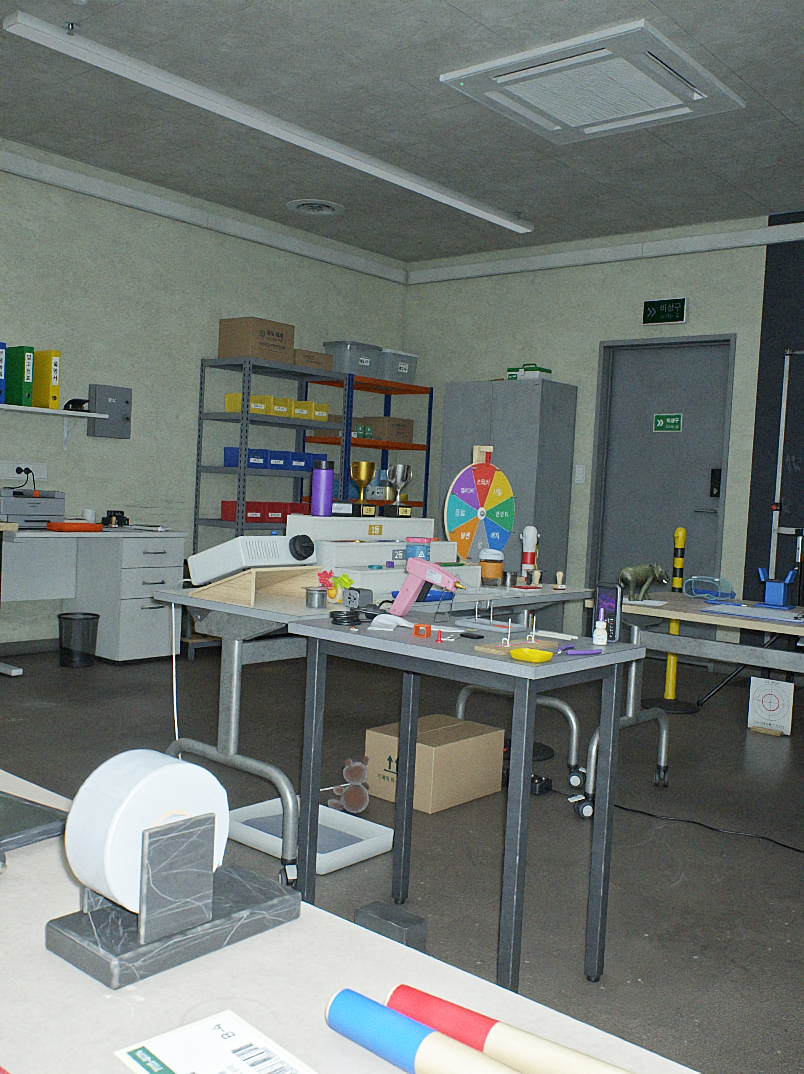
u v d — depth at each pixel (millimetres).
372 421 7499
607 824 2204
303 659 6067
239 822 3088
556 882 2790
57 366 5505
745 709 5275
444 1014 611
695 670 6412
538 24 3807
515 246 7287
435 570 2409
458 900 2634
